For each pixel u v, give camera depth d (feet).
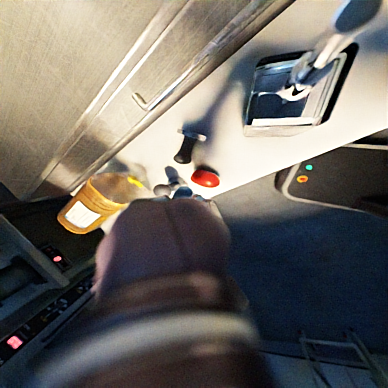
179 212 0.227
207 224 0.221
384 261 3.269
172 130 0.892
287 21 0.569
